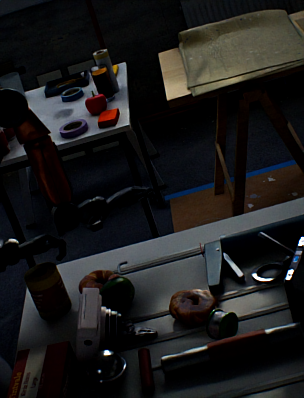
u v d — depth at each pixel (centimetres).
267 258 184.8
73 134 294.7
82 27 452.3
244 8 436.7
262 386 147.0
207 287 181.9
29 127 188.9
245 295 174.7
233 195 315.7
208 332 161.8
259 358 154.8
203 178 396.5
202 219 360.7
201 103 463.7
